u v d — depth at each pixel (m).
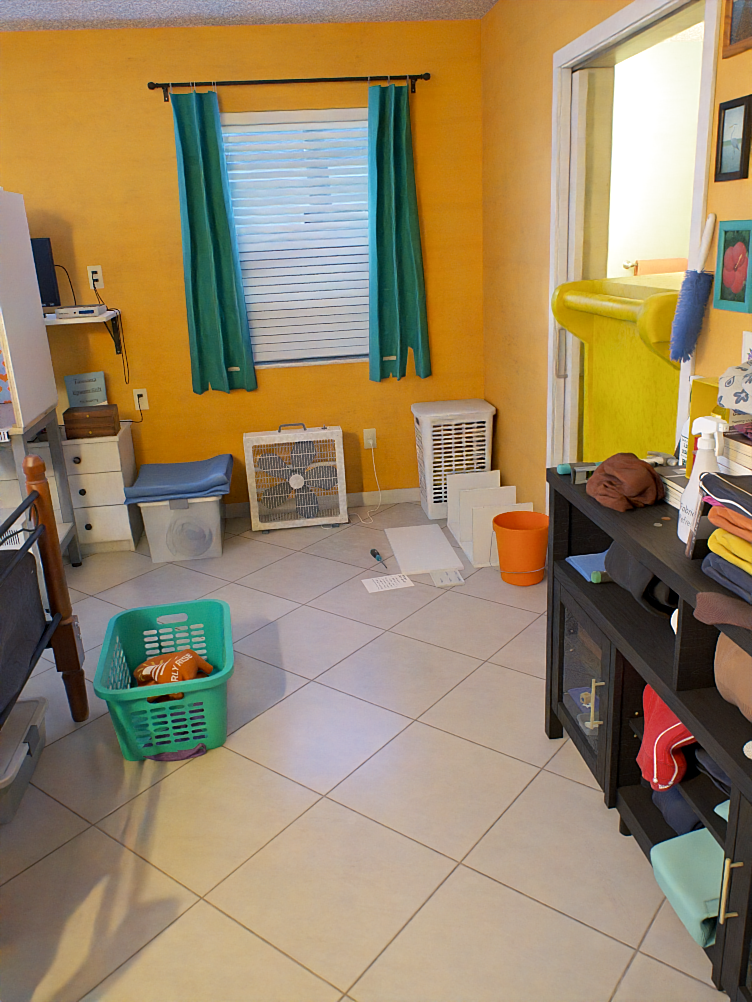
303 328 4.440
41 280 3.988
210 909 1.927
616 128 4.919
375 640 3.162
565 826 2.132
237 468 4.585
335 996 1.690
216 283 4.228
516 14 3.508
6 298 3.218
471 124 4.187
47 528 2.502
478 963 1.748
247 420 4.509
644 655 1.781
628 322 2.823
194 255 4.179
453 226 4.331
